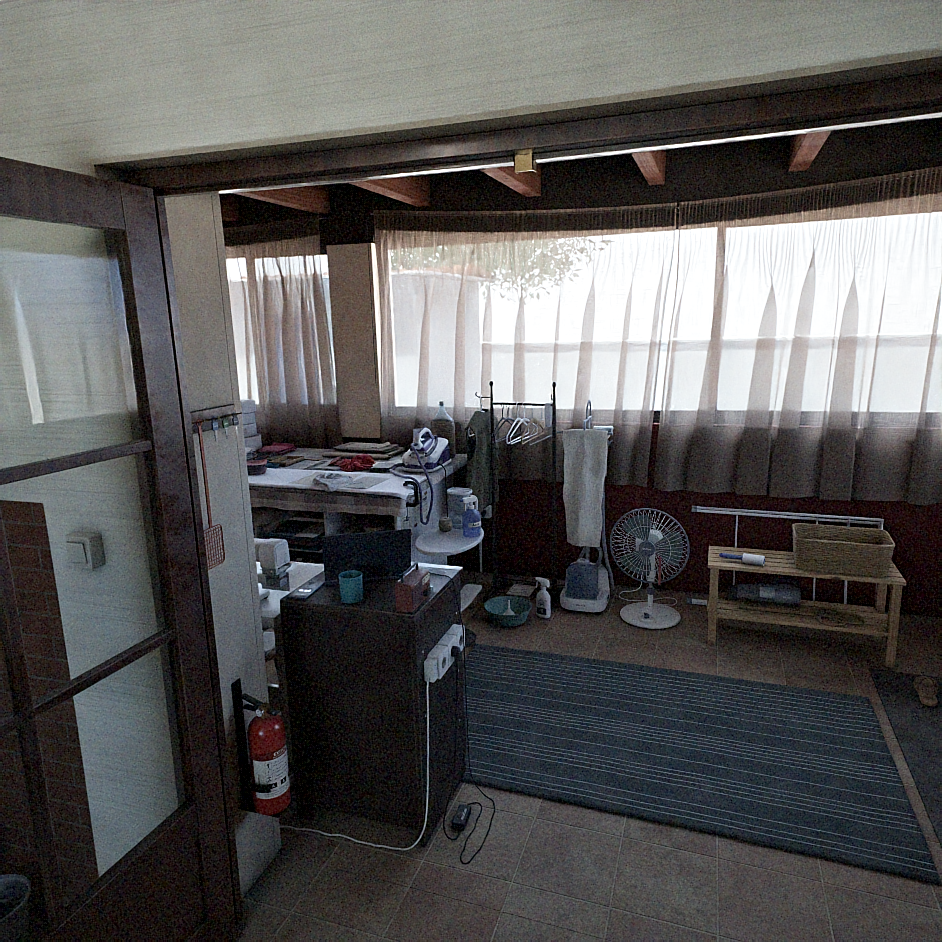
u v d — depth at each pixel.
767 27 1.138
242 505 2.154
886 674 3.476
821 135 3.053
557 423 4.488
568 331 4.359
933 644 3.780
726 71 1.168
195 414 1.923
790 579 3.843
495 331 4.498
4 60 1.625
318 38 1.378
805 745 2.931
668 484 4.341
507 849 2.412
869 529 3.721
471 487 4.311
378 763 2.421
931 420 3.821
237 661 2.168
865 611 3.770
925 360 3.809
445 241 4.506
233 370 2.087
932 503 3.924
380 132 1.377
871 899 2.193
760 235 3.931
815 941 2.054
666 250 4.083
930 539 4.027
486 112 1.304
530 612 4.292
